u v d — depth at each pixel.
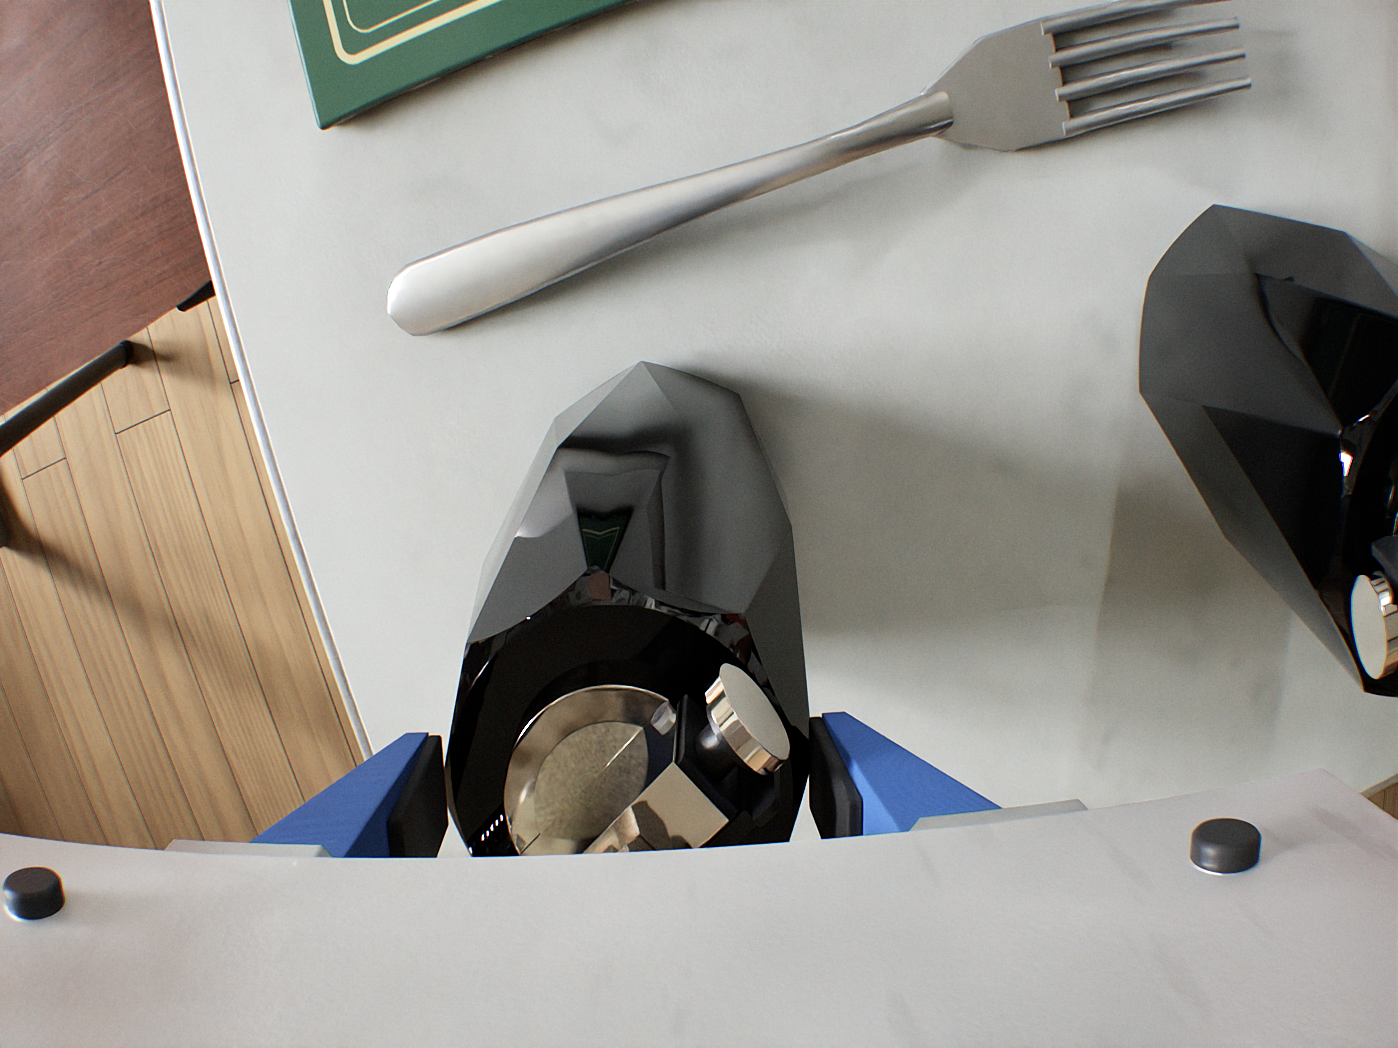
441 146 0.235
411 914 0.080
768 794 0.144
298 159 0.236
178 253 0.534
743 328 0.246
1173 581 0.261
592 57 0.229
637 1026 0.066
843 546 0.261
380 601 0.268
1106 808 0.092
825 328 0.246
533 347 0.248
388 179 0.237
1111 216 0.236
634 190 0.229
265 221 0.240
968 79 0.226
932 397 0.250
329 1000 0.068
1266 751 0.276
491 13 0.222
